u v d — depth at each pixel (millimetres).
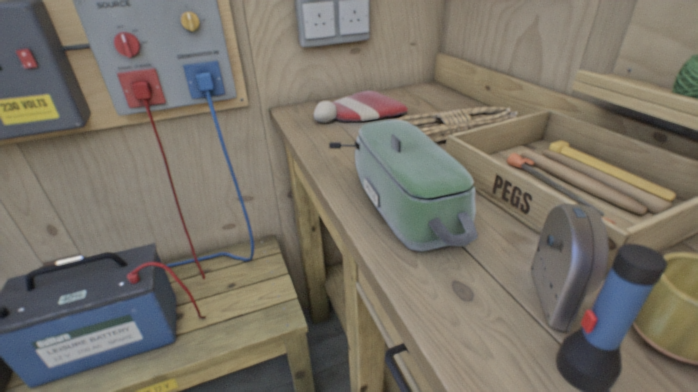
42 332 818
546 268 443
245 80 1043
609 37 712
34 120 813
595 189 618
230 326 1009
